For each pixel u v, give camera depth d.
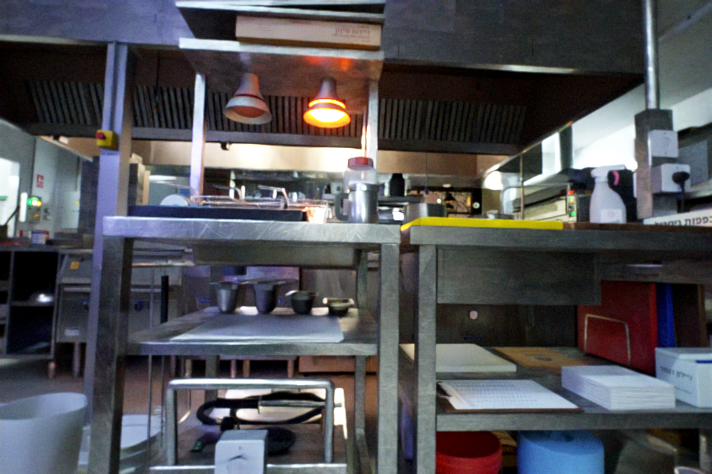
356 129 3.509
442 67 3.216
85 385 1.802
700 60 3.473
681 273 1.456
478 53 2.063
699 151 3.686
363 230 0.766
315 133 3.463
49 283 2.593
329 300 1.384
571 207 4.428
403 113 3.473
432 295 0.798
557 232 0.797
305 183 5.971
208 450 0.809
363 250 1.186
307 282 2.626
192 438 0.863
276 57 1.105
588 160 5.887
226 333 0.845
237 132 3.418
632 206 4.399
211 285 1.383
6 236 2.610
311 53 1.092
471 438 0.990
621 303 1.190
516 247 0.846
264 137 3.449
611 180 4.402
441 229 0.779
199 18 1.077
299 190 5.956
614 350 1.214
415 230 0.775
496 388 0.944
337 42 1.077
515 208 5.834
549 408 0.818
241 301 1.300
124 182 1.939
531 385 0.974
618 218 1.229
